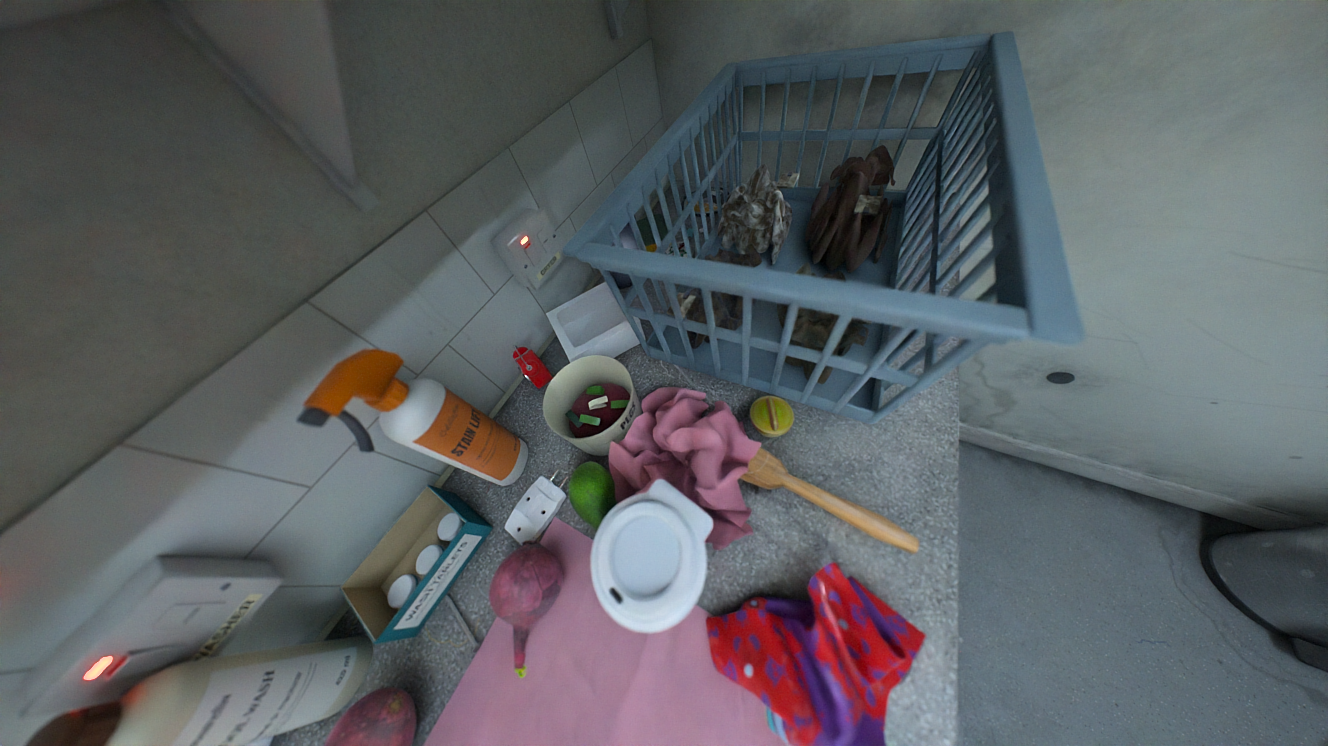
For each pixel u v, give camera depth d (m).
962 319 0.207
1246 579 0.800
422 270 0.386
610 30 0.551
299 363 0.312
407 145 0.348
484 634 0.363
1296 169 0.439
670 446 0.373
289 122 0.262
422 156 0.363
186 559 0.277
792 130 0.614
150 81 0.216
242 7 0.185
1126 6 0.403
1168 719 0.752
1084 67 0.451
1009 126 0.314
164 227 0.235
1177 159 0.476
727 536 0.331
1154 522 0.944
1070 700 0.794
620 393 0.475
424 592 0.365
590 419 0.443
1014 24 0.449
